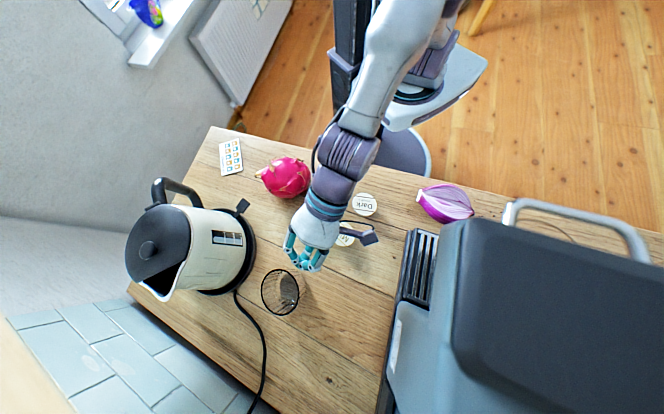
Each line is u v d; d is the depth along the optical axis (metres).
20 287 0.460
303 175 0.481
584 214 0.199
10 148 0.737
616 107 1.144
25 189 0.792
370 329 0.401
